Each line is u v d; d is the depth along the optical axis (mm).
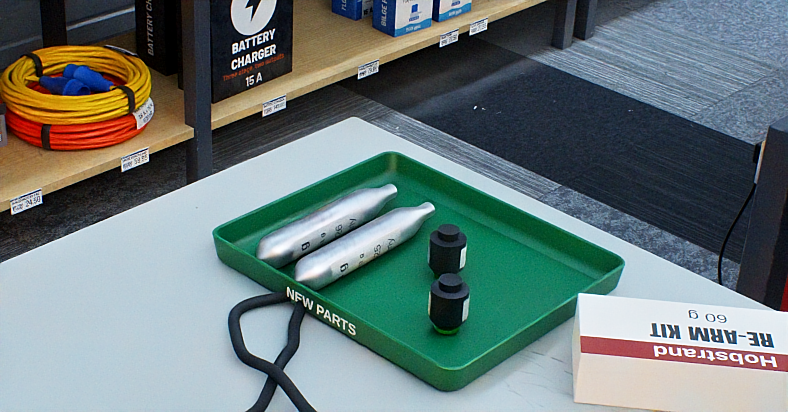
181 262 1029
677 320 920
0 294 981
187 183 2899
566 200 3001
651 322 917
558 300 1001
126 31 3525
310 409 867
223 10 2841
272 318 971
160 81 3005
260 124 3251
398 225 1042
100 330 949
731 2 4097
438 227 1004
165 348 934
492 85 3504
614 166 3150
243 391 898
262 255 1006
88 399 883
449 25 3362
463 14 3428
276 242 1008
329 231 1041
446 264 1002
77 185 2957
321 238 1035
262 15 2938
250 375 913
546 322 953
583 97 3467
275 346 942
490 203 1089
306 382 909
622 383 892
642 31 3866
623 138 3277
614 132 3303
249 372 916
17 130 2709
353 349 944
